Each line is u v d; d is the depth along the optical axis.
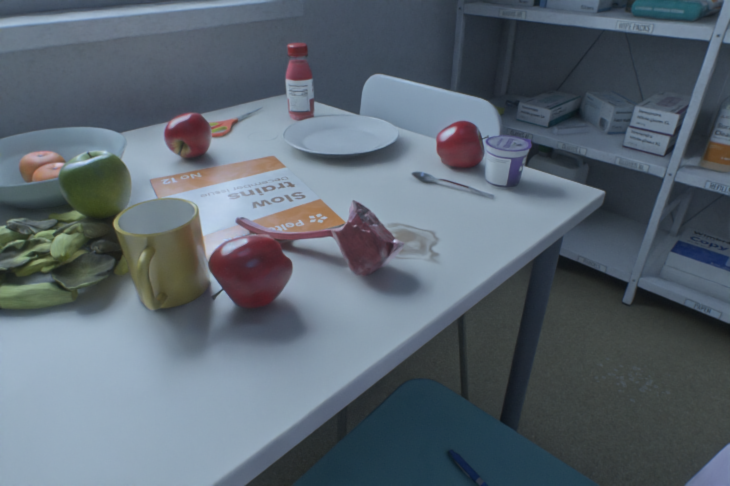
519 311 1.673
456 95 0.959
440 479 0.669
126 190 0.604
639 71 1.778
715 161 1.416
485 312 1.668
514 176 0.759
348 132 0.985
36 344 0.479
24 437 0.390
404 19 1.651
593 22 1.448
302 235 0.604
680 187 1.822
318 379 0.442
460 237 0.651
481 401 1.348
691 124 1.367
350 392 0.441
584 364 1.465
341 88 1.564
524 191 0.769
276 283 0.499
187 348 0.475
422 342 0.507
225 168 0.833
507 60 2.076
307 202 0.727
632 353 1.504
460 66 1.835
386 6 1.573
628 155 1.536
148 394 0.427
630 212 1.984
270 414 0.409
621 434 1.259
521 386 0.966
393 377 1.421
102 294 0.546
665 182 1.468
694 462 1.192
